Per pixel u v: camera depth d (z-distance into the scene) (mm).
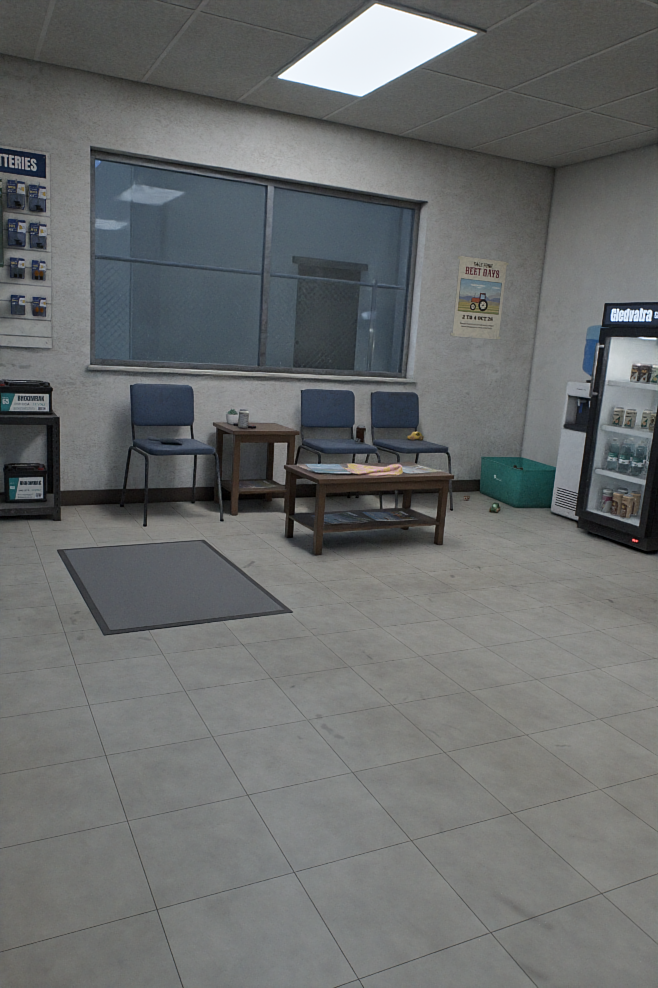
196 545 4126
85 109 4414
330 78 4200
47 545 3963
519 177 5797
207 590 3419
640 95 4180
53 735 2146
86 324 4672
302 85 4381
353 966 1421
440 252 5640
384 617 3242
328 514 4430
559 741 2298
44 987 1333
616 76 3922
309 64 4007
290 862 1691
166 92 4584
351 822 1846
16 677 2480
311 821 1839
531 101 4398
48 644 2749
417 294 5677
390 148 5289
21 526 4294
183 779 1977
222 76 4317
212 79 4380
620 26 3329
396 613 3299
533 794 2013
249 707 2382
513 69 3918
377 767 2092
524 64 3841
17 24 3753
